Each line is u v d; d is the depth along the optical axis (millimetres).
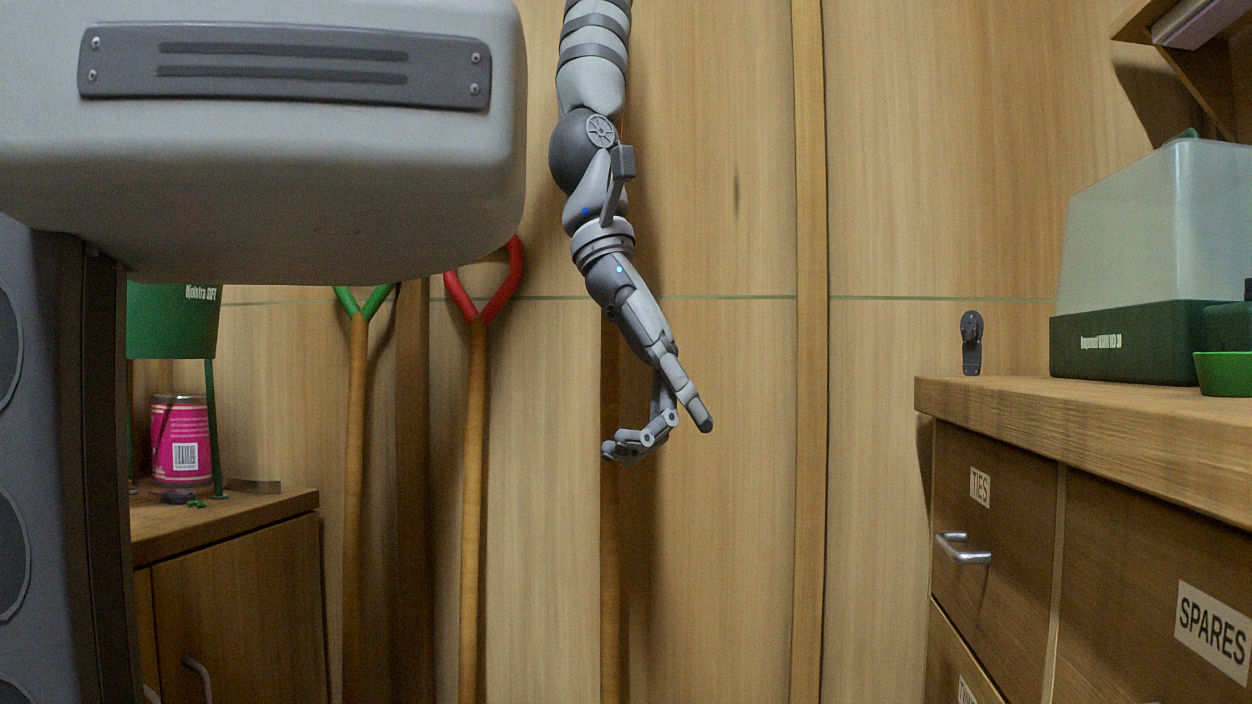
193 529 968
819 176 1200
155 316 951
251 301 1381
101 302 507
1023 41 1187
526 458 1304
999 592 794
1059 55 1178
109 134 286
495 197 370
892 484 1221
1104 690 502
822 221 1199
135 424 1344
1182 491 359
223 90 305
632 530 1279
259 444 1378
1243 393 454
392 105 337
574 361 1293
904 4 1217
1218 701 341
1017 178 1191
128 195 311
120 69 286
